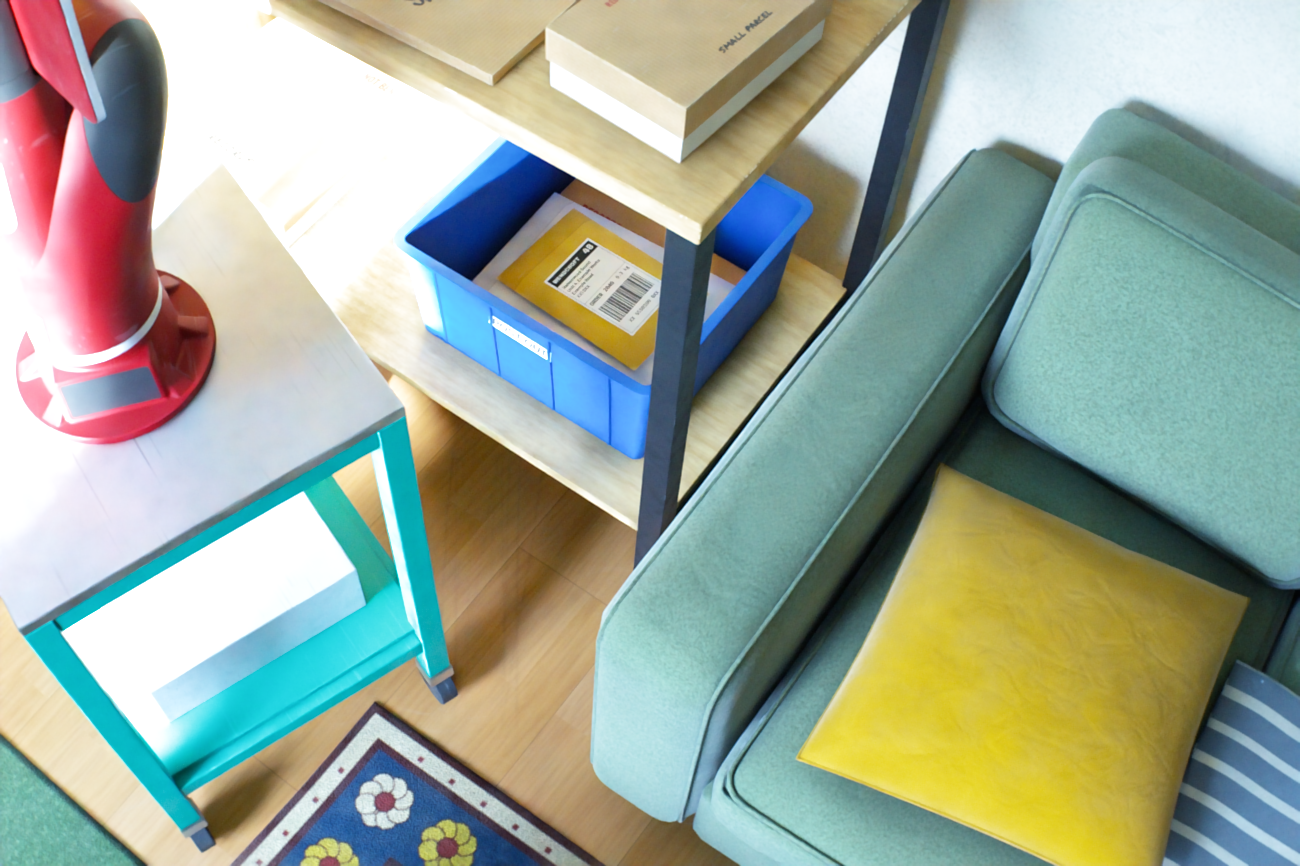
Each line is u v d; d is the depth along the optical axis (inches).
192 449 51.15
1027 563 57.24
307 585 65.51
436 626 68.63
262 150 80.47
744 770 57.91
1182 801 56.14
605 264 77.88
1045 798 52.62
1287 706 58.54
